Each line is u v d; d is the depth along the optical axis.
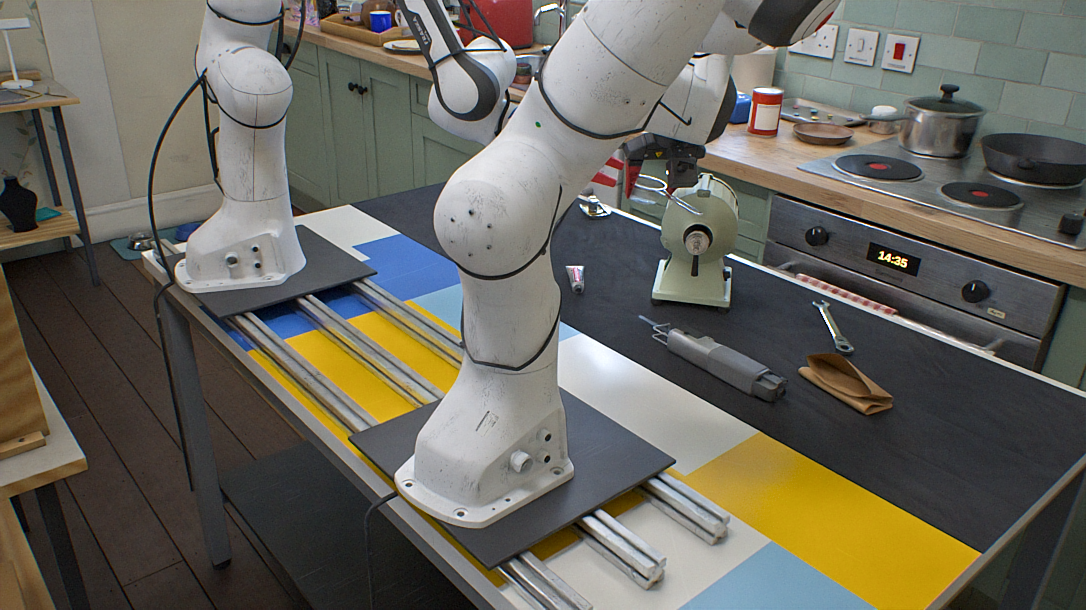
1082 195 1.733
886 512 1.016
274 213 1.448
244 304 1.392
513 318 0.907
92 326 3.062
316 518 1.828
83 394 2.664
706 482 1.060
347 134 3.453
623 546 0.912
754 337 1.400
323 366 1.292
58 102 2.923
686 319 1.453
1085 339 1.490
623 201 2.299
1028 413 1.213
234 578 1.982
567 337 1.390
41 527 2.122
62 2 3.342
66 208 3.631
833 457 1.110
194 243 1.442
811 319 1.463
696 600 0.885
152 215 1.388
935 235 1.608
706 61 1.157
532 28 3.128
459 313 1.458
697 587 0.902
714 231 1.408
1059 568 1.648
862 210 1.712
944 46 2.090
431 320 1.433
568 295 1.528
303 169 3.882
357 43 3.164
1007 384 1.283
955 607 1.918
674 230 1.435
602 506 1.016
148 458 2.381
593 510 0.960
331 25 3.308
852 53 2.270
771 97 2.054
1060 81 1.916
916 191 1.735
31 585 1.664
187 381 1.770
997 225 1.573
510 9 3.013
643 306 1.494
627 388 1.253
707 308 1.492
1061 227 1.543
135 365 2.827
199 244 1.433
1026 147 1.933
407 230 1.793
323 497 1.890
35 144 3.467
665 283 1.498
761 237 1.974
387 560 1.720
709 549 0.954
